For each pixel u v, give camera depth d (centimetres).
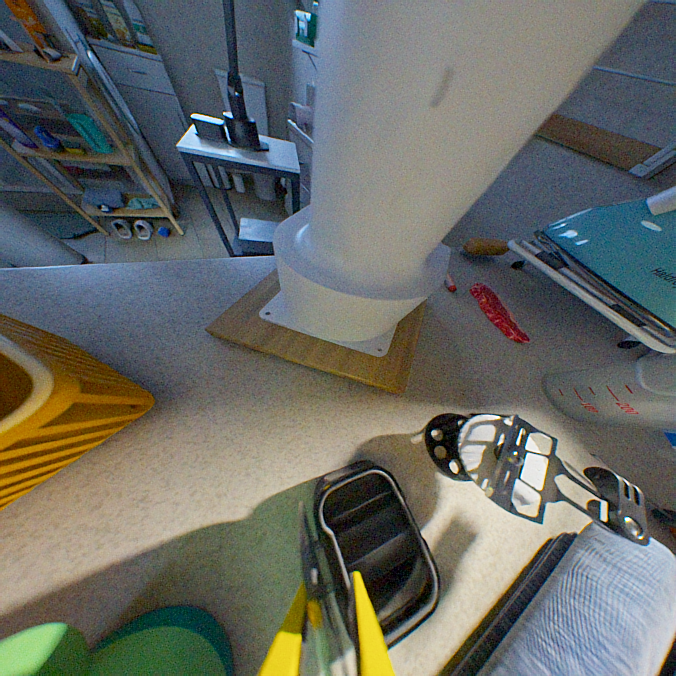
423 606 9.0
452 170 5.5
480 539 12.1
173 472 11.0
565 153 51.0
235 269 20.6
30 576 8.3
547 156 53.7
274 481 11.7
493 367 20.4
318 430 13.7
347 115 5.0
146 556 9.2
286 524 10.8
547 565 11.4
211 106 155.4
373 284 10.0
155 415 12.3
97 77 95.0
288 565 9.9
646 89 39.5
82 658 6.3
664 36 36.4
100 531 9.3
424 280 11.2
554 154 52.6
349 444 13.6
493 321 24.3
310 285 9.6
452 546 11.7
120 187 153.3
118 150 106.0
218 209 172.8
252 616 8.9
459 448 11.6
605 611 8.6
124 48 112.8
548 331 26.0
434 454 14.2
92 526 9.4
